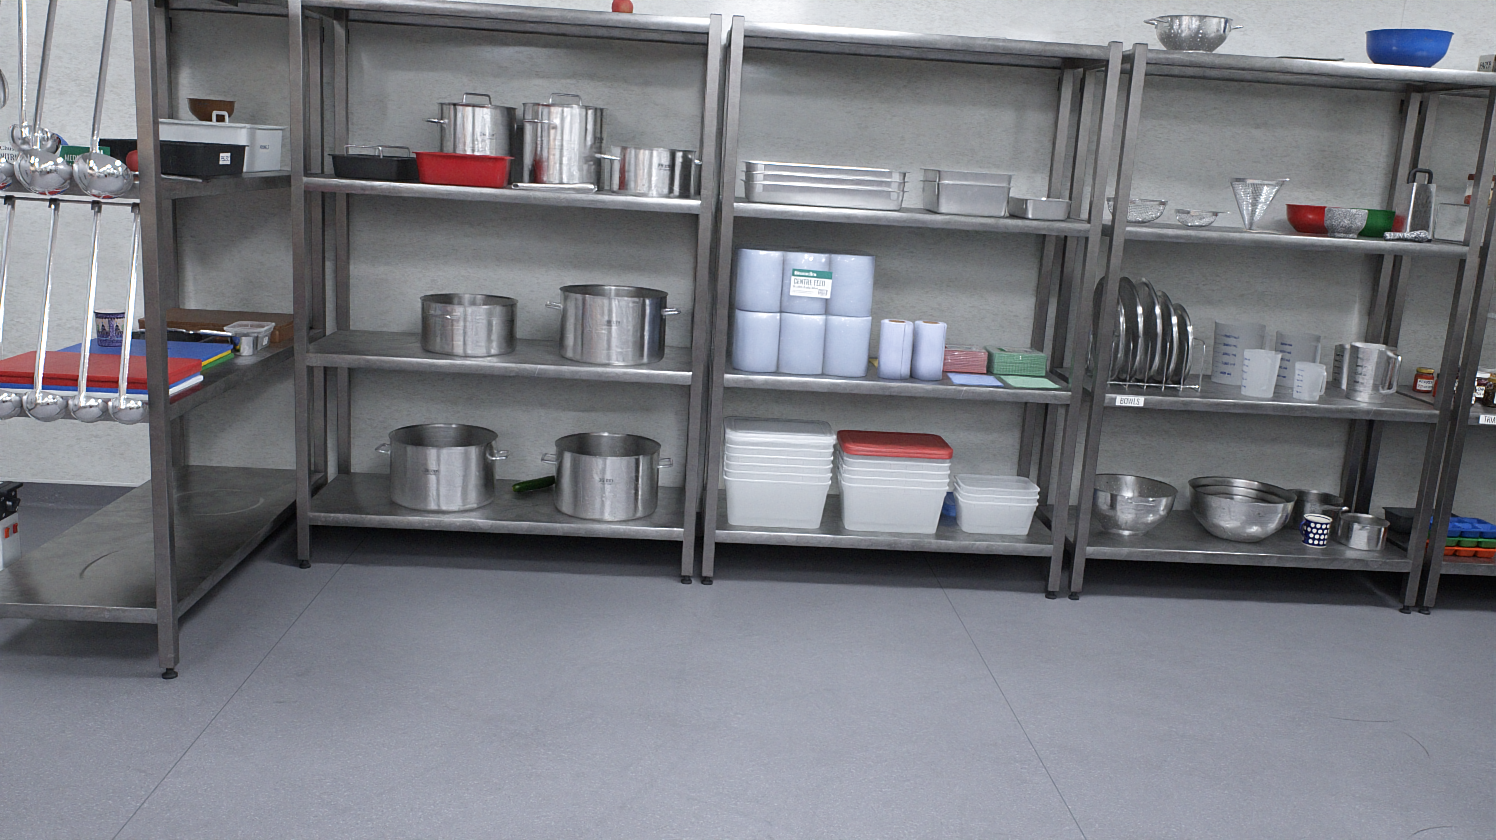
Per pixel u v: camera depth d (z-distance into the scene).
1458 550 4.327
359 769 2.810
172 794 2.658
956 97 4.379
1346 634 4.051
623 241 4.428
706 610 3.912
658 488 4.560
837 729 3.153
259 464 4.535
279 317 4.244
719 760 2.955
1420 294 4.612
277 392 4.482
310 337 4.233
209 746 2.871
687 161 3.986
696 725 3.127
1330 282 4.585
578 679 3.352
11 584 3.260
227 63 4.236
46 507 4.514
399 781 2.769
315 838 2.527
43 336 2.960
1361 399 4.217
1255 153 4.471
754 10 4.283
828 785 2.869
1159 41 4.075
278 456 4.532
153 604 3.186
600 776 2.846
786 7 4.286
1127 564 4.639
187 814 2.586
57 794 2.630
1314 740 3.260
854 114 4.374
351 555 4.212
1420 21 4.401
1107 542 4.238
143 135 2.914
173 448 4.439
